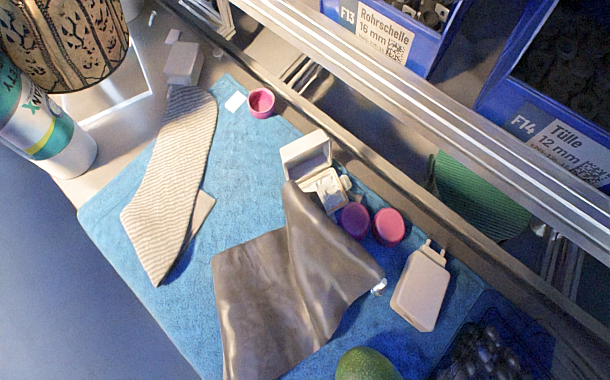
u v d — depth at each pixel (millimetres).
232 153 359
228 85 407
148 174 337
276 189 341
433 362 271
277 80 448
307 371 263
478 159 251
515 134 242
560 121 207
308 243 261
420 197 372
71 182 337
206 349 265
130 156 356
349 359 227
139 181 337
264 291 282
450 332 283
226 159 355
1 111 248
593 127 193
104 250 304
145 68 419
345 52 273
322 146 339
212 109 383
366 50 276
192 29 489
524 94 209
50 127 288
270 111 378
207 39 480
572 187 221
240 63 476
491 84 246
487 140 236
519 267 338
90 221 313
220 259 280
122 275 297
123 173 341
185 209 317
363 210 317
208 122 373
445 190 792
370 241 319
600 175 215
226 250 285
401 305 267
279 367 252
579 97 237
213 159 354
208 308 282
